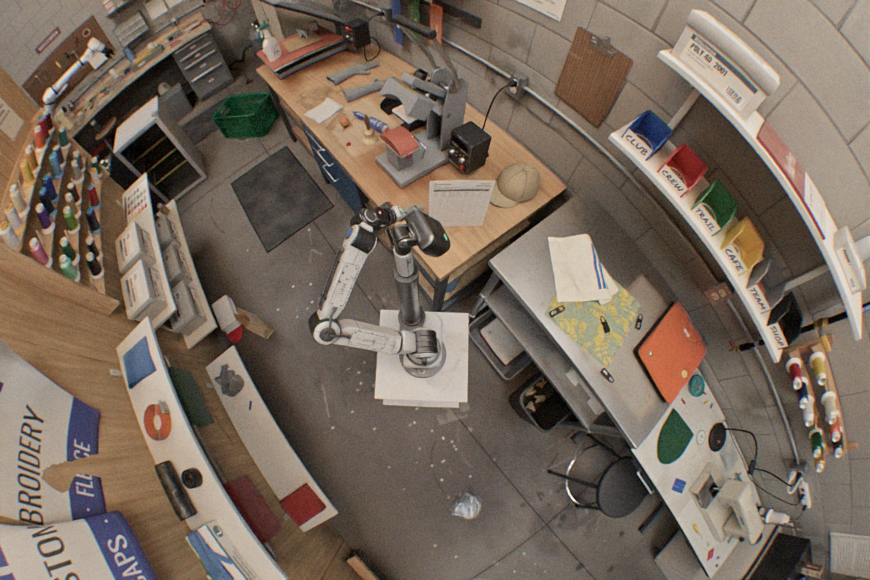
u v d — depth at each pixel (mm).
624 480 1145
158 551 486
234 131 2415
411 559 1459
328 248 2090
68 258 642
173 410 791
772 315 502
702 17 271
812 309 439
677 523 850
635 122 643
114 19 1355
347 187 1680
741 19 251
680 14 390
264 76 1611
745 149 482
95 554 255
